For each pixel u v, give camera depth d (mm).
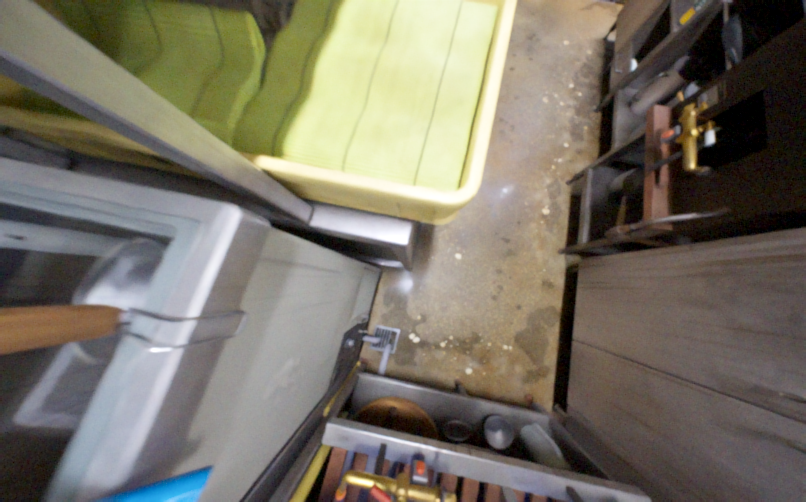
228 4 224
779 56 373
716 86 454
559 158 935
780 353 308
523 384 754
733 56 538
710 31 670
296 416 319
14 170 138
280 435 281
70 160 233
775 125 358
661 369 440
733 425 334
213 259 129
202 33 191
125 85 80
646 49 878
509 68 1031
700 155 510
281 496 273
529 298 814
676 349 424
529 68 1032
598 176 781
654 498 405
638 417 459
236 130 184
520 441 606
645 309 496
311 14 212
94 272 168
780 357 307
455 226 868
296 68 198
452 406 622
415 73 199
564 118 977
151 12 187
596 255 850
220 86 189
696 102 485
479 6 214
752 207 362
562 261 844
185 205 135
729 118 532
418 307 803
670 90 732
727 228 418
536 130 963
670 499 384
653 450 422
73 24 202
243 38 188
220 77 193
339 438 369
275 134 184
